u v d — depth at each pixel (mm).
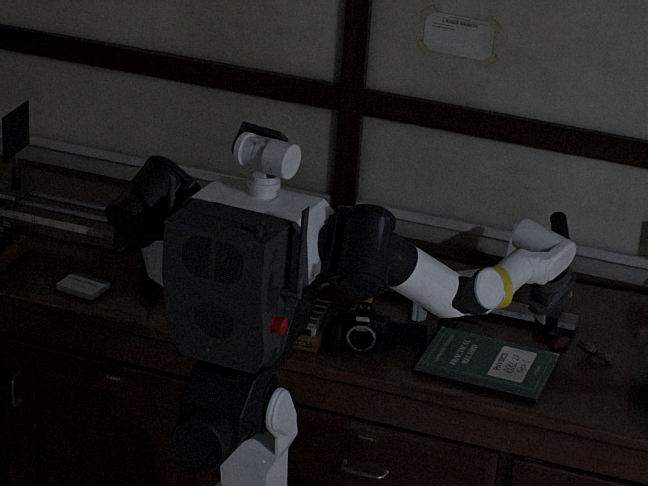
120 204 3043
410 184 4101
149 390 3718
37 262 3882
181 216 2927
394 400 3526
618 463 3408
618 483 3416
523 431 3452
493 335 3701
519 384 3490
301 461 3659
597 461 3423
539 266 3235
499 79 3906
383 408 3544
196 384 3073
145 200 3057
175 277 2937
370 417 3565
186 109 4224
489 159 4001
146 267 3274
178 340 3031
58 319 3737
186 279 2929
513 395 3456
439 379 3507
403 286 3011
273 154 2975
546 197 3993
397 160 4085
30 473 3946
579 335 3724
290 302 2997
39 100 4361
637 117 3830
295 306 2998
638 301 3890
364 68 3984
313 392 3587
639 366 3614
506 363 3566
